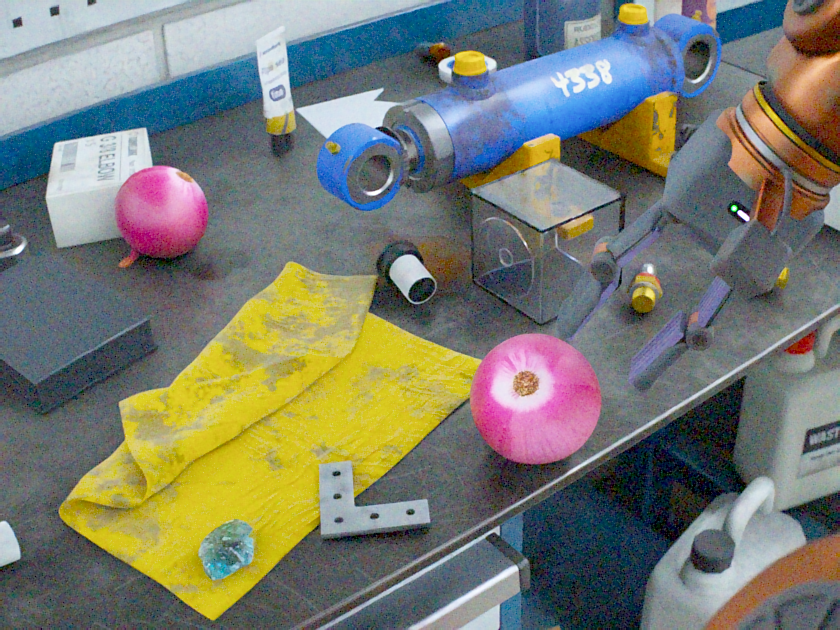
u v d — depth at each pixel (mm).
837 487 1541
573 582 1491
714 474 1622
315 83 1168
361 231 897
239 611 571
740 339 748
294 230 904
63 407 724
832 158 501
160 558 603
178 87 1075
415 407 704
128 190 839
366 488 647
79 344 735
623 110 949
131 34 1065
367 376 735
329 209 931
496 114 865
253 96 1133
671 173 551
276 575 592
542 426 615
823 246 844
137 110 1058
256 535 617
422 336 771
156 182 838
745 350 737
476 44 1242
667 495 1794
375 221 909
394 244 809
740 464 1584
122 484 641
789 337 747
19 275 816
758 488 1210
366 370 741
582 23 1130
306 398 719
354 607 580
